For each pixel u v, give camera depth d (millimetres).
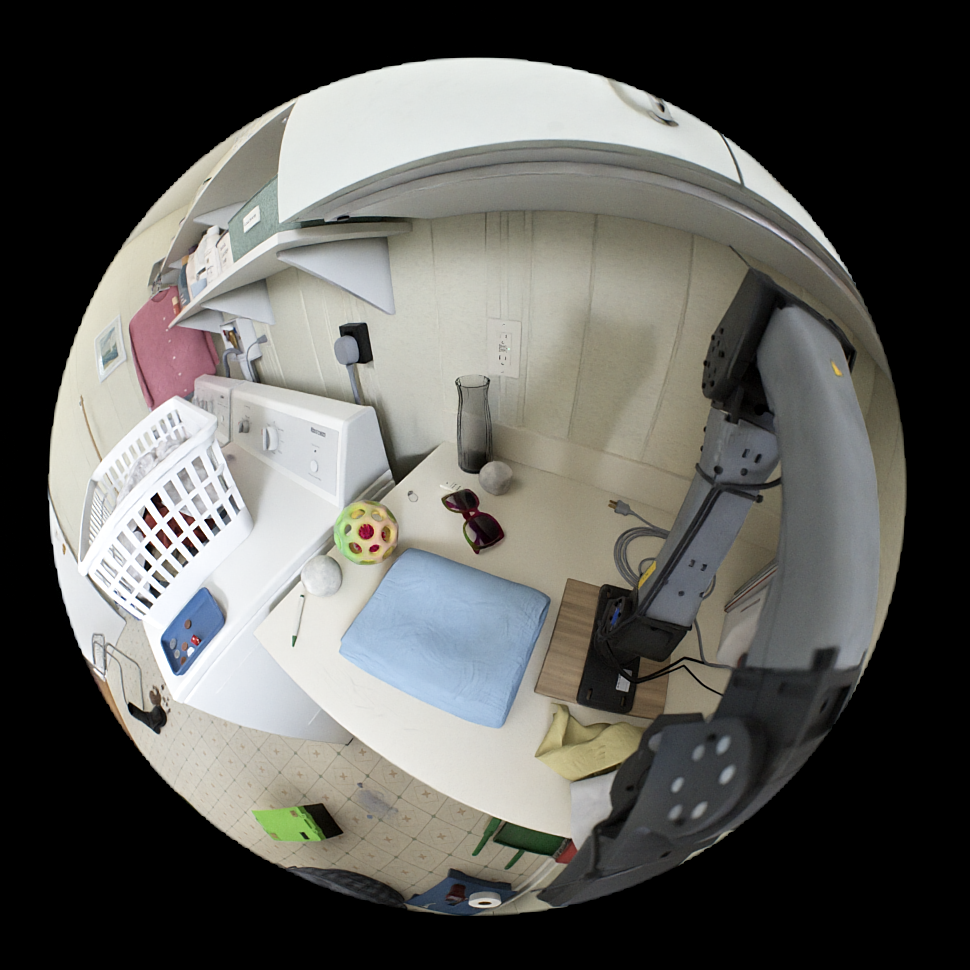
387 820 607
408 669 323
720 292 284
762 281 78
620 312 392
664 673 304
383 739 280
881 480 122
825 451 55
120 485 991
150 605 352
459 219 400
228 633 367
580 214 317
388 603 393
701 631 359
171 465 312
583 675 323
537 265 405
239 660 391
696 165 60
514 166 145
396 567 436
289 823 384
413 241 462
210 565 438
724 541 187
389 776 767
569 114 69
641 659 335
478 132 102
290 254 330
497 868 424
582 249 355
